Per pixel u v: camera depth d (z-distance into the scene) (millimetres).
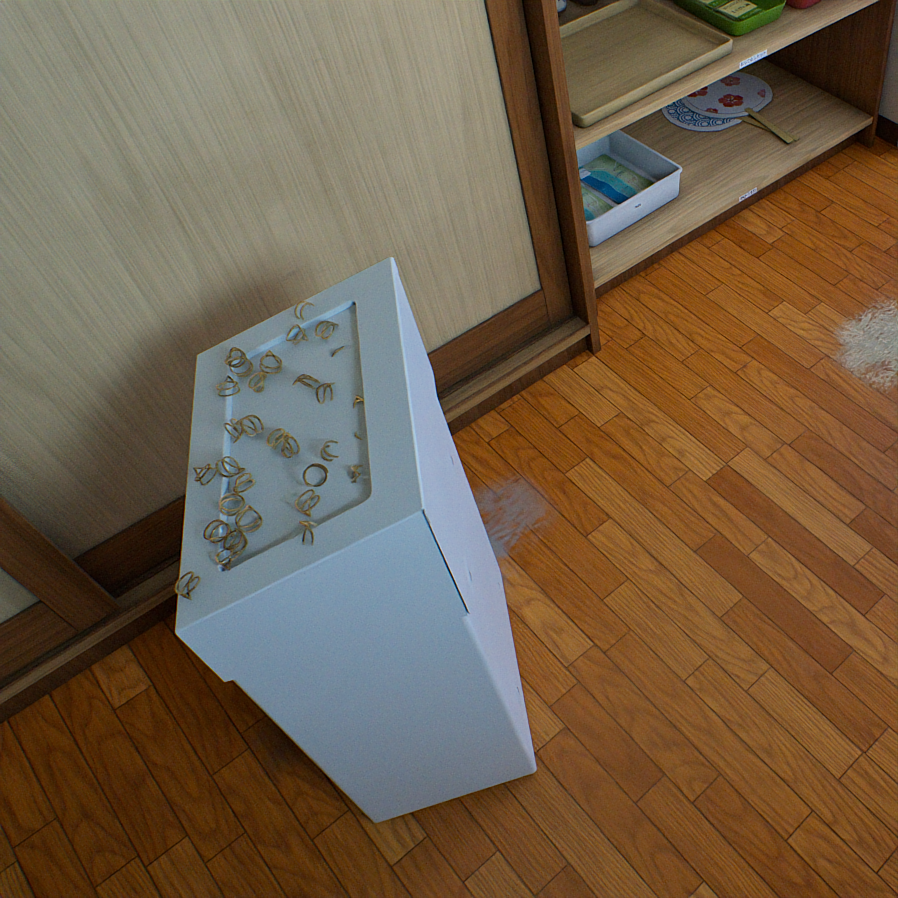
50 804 1185
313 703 903
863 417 1652
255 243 1148
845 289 1872
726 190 1930
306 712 912
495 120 1310
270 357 920
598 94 1573
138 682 1292
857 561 1457
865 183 2110
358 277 935
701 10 1742
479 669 961
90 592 1219
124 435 1169
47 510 1150
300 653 825
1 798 1187
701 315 1809
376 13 1091
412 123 1213
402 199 1271
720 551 1461
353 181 1199
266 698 869
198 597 758
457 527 978
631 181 1925
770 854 1173
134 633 1328
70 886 1124
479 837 1175
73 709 1265
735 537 1479
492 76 1263
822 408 1663
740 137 2059
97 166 966
